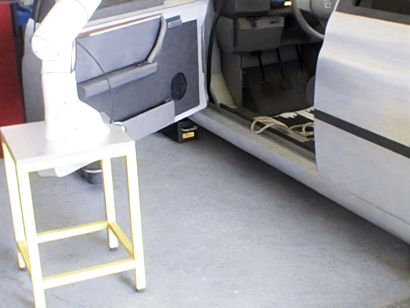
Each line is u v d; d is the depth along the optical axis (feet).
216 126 11.456
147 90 10.319
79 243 9.477
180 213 10.266
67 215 10.336
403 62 7.402
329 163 8.801
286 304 7.895
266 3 10.942
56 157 7.311
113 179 11.604
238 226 9.798
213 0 11.534
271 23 11.187
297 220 9.912
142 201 10.720
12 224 10.110
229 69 11.759
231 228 9.746
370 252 8.962
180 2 10.482
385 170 7.852
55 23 7.224
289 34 11.569
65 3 7.246
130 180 7.729
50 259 9.079
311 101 10.337
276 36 11.408
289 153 9.871
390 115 7.577
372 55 7.800
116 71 9.581
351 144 8.272
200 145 13.039
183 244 9.347
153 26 10.101
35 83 8.707
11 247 9.433
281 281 8.368
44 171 9.151
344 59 8.158
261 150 10.348
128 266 8.060
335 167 8.711
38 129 8.110
